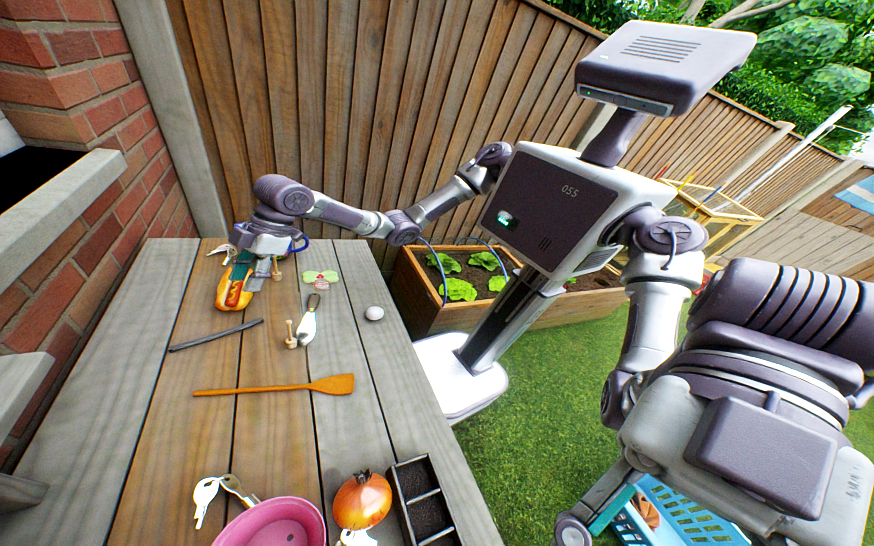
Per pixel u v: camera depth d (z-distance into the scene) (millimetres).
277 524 385
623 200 480
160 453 418
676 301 434
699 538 1187
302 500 346
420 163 1423
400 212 760
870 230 3009
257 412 493
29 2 482
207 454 430
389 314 760
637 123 520
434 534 385
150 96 895
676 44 412
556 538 125
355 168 1329
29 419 418
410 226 735
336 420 513
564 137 1589
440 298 1384
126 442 419
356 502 379
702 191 2371
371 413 538
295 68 989
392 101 1167
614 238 586
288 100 1049
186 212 1158
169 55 842
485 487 1151
